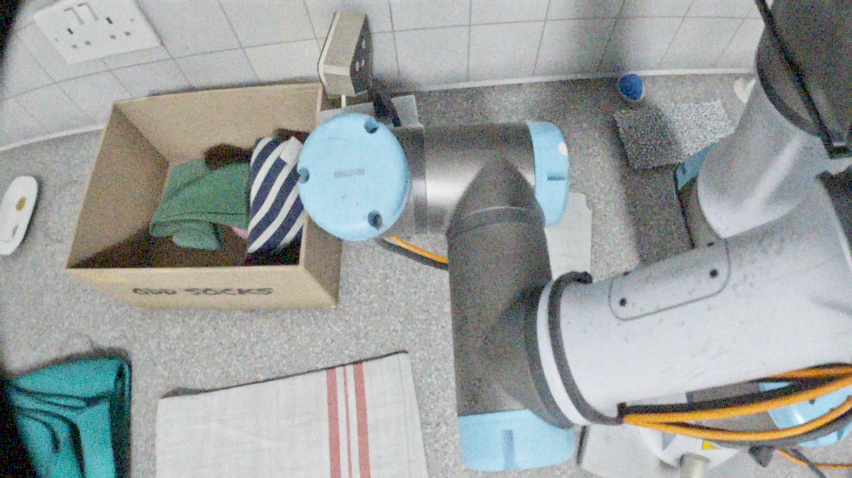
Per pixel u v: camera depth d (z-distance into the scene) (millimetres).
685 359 148
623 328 163
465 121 587
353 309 490
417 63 565
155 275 379
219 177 420
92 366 434
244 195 435
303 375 459
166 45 489
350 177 222
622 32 546
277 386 454
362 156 223
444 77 593
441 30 522
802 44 150
